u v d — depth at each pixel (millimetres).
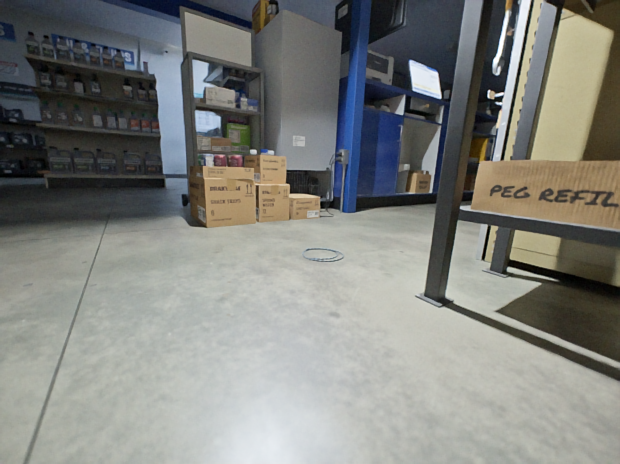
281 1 4016
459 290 762
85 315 574
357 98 1876
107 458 299
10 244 1028
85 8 4383
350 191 2018
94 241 1104
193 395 384
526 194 570
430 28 4620
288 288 736
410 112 2499
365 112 2065
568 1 772
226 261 927
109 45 5108
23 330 516
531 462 310
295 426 343
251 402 376
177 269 842
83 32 4879
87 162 3196
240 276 805
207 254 993
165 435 326
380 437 333
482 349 508
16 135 4402
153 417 349
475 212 646
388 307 652
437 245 661
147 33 5155
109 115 3247
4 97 4517
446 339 535
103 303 625
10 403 362
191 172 1630
